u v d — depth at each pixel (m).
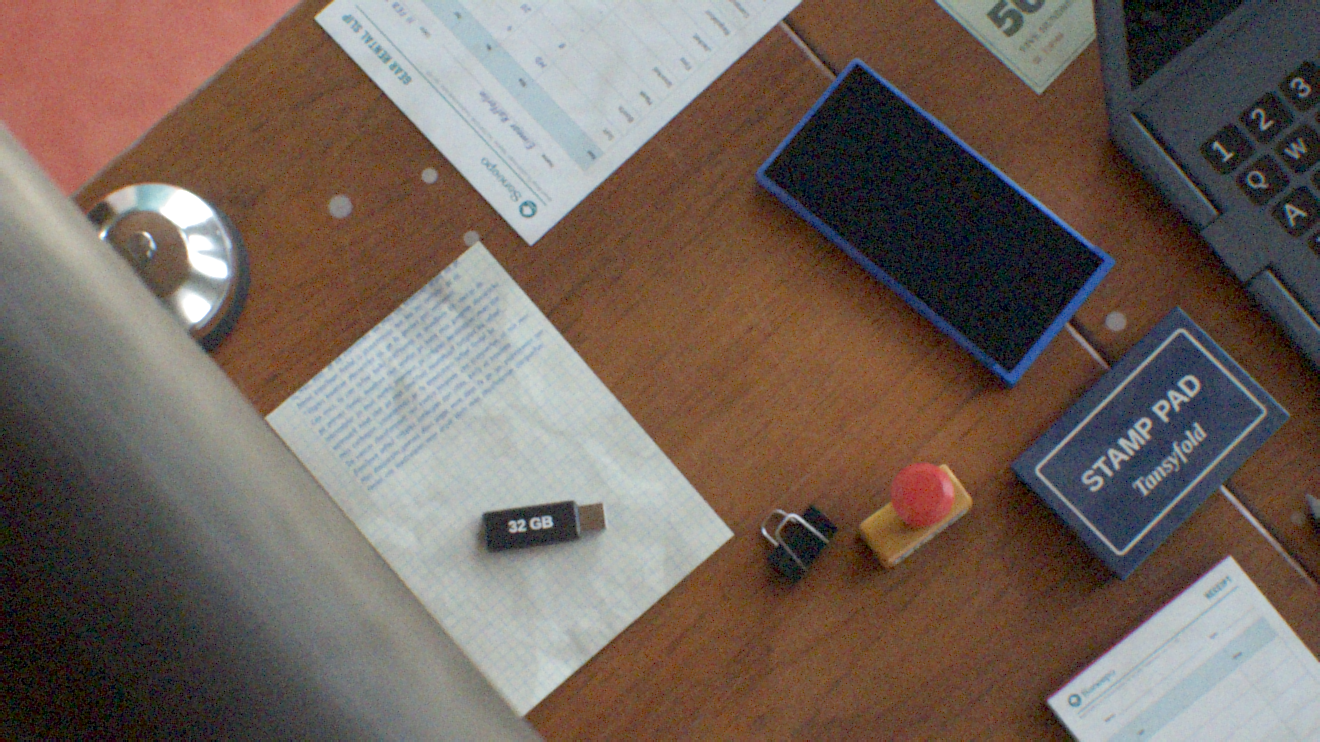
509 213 1.703
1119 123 1.697
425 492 1.672
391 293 1.695
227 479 0.550
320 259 1.699
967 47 1.721
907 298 1.685
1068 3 1.725
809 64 1.720
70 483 0.538
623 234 1.701
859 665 1.654
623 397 1.683
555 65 1.719
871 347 1.688
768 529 1.669
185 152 1.711
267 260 1.699
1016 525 1.669
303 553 0.549
